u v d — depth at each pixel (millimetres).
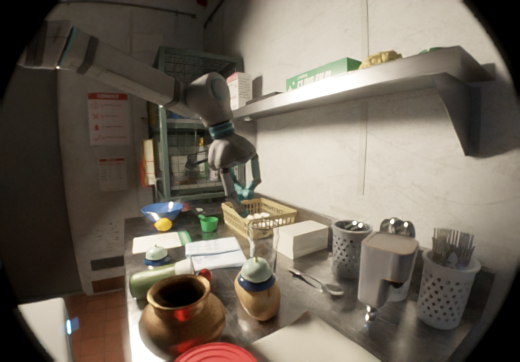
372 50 688
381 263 401
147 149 1540
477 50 444
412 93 601
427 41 544
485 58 432
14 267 1616
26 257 1672
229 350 295
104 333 1463
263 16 1190
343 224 686
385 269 397
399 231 547
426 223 600
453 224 539
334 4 787
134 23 1776
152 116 1551
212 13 1760
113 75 404
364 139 748
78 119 1691
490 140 454
